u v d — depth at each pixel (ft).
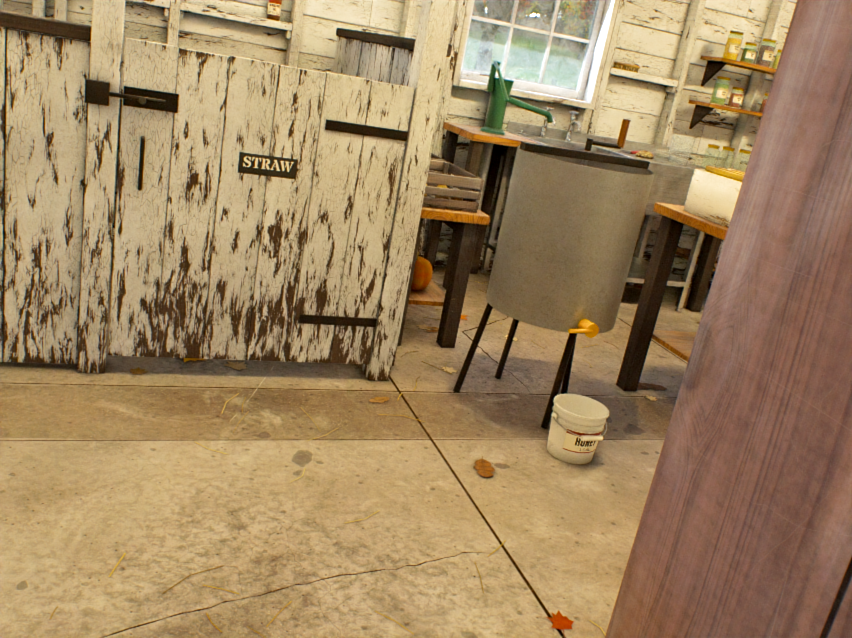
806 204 1.312
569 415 9.012
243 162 8.891
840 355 1.234
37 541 6.267
